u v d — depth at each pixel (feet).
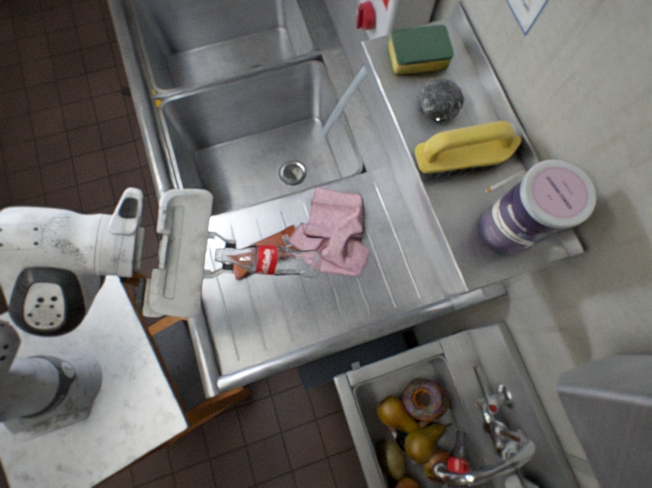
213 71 5.286
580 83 1.678
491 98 2.248
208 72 5.280
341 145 4.404
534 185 1.589
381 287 3.561
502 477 3.252
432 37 2.235
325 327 3.460
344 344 3.290
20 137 7.011
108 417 3.160
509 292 2.775
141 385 3.226
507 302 2.847
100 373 3.222
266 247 2.241
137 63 3.990
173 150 3.929
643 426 1.310
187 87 4.041
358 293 3.543
